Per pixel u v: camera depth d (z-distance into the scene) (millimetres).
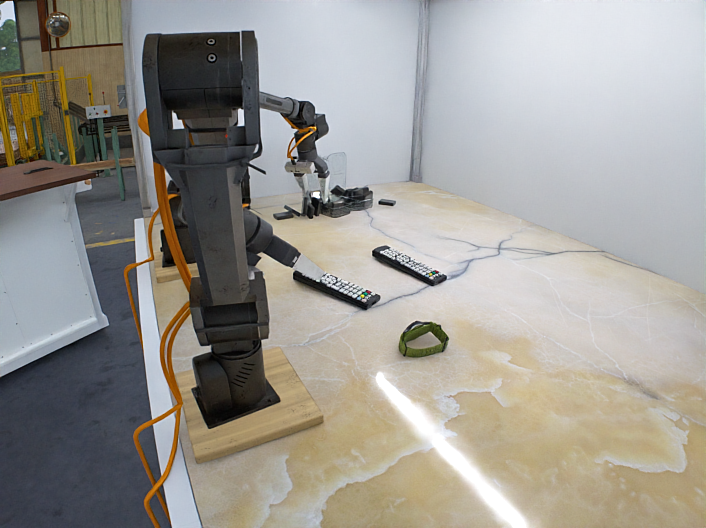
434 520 365
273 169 1464
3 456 1201
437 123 1589
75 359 1788
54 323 1759
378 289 829
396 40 1501
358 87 1502
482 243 1083
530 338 666
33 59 7766
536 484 397
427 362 609
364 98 1532
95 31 8178
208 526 351
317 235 1115
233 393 476
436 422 493
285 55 1326
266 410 491
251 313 446
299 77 1380
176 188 884
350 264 941
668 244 877
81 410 1484
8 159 5137
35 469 1179
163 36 259
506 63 1225
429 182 1706
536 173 1217
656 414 476
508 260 978
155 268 865
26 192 1273
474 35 1315
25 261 1584
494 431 476
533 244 1085
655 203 892
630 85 884
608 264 964
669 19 749
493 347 643
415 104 1643
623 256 998
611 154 978
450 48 1433
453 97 1478
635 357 602
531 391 542
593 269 934
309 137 1139
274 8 1245
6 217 1472
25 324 1631
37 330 1688
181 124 1250
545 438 459
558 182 1150
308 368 592
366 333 681
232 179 298
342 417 502
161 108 269
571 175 1105
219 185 295
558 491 385
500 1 1179
